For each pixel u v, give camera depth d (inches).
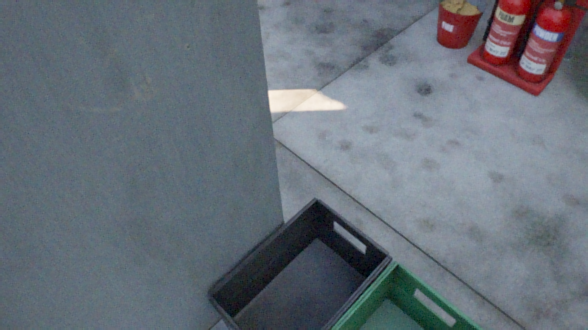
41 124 12.52
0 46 10.47
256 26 16.84
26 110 11.93
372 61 99.93
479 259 65.93
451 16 94.35
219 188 21.08
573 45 94.19
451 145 81.60
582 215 69.92
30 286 15.53
